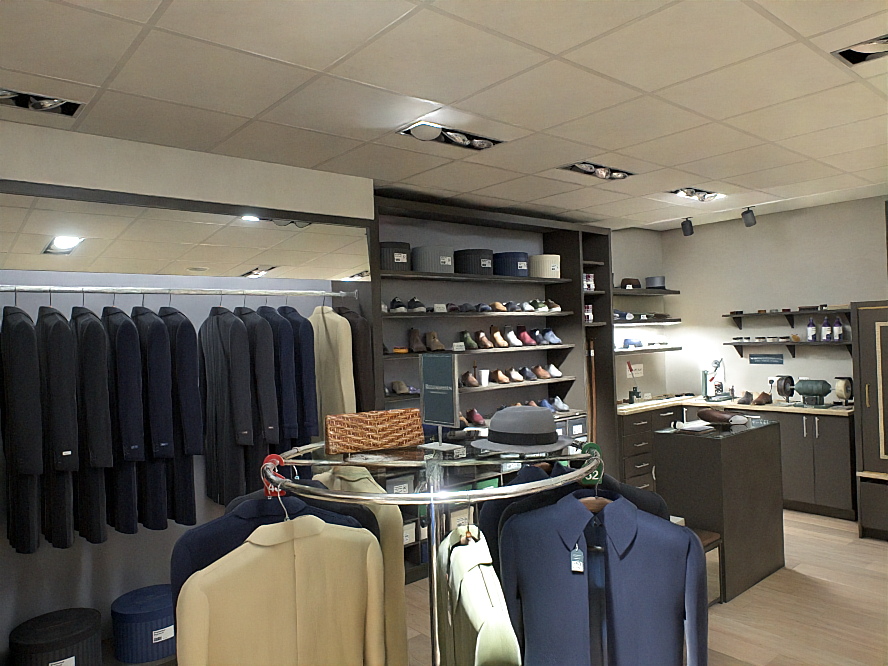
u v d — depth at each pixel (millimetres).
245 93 2489
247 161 3388
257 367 3303
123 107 2592
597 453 1763
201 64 2215
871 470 4689
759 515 4032
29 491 2669
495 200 4680
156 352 2967
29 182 2755
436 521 1829
